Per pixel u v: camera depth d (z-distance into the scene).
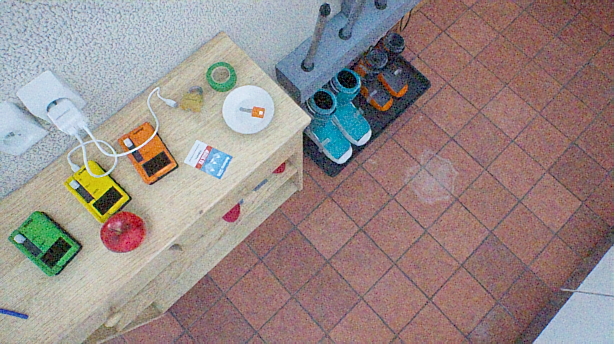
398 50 1.419
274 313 1.441
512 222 1.545
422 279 1.480
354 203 1.554
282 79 1.138
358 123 1.531
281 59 1.106
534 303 1.464
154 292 1.073
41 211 0.681
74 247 0.642
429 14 1.794
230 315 1.435
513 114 1.668
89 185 0.669
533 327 1.397
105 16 0.558
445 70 1.718
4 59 0.495
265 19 0.881
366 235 1.522
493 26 1.782
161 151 0.687
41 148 0.666
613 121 1.668
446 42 1.756
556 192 1.580
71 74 0.592
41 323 0.633
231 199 0.787
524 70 1.725
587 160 1.618
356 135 1.534
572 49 1.763
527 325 1.443
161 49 0.699
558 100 1.689
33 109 0.540
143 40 0.649
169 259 0.786
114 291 0.650
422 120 1.654
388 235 1.521
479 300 1.463
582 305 1.287
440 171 1.594
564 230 1.540
